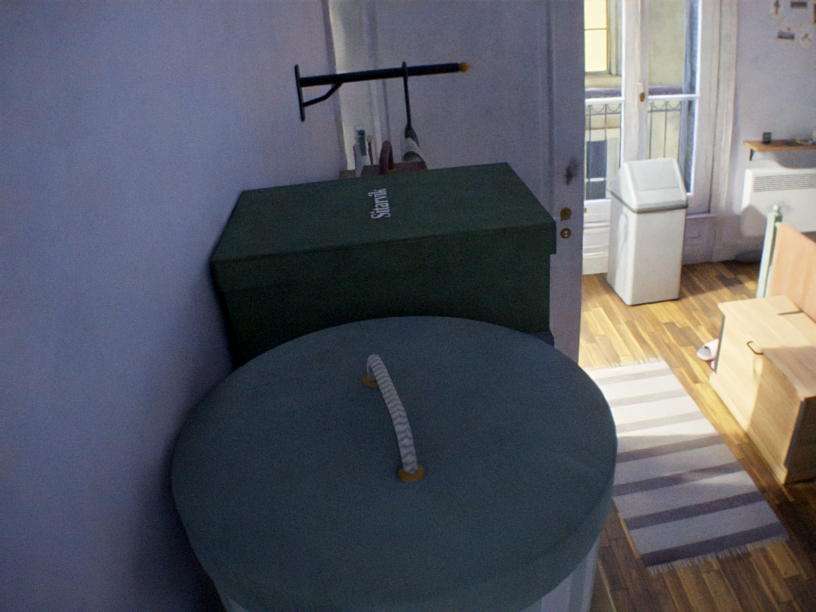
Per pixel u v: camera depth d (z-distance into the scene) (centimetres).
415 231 56.8
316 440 40.5
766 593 202.2
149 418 40.0
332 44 203.2
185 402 47.2
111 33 38.2
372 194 66.8
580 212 241.4
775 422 254.8
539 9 210.3
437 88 221.2
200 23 59.2
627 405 308.1
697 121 400.5
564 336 264.6
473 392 43.7
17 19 26.8
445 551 31.8
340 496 35.9
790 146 387.7
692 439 280.8
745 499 243.9
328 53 204.4
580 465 36.4
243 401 44.8
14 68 26.7
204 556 33.9
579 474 35.8
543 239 56.8
